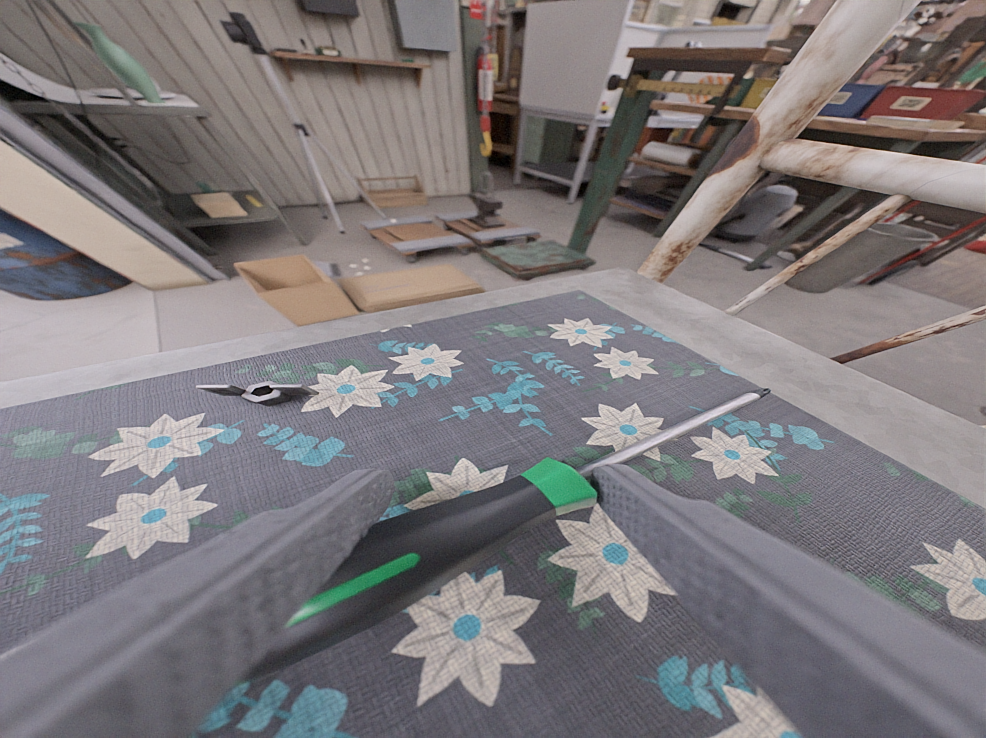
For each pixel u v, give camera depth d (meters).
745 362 0.168
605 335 0.175
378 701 0.069
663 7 4.311
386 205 2.301
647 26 2.207
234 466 0.107
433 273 1.503
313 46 1.550
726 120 1.912
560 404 0.136
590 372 0.152
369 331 0.169
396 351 0.155
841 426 0.139
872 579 0.093
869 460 0.124
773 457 0.122
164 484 0.101
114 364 0.141
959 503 0.113
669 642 0.080
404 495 0.103
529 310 0.189
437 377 0.144
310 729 0.066
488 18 1.701
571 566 0.091
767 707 0.072
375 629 0.078
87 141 1.366
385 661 0.074
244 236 1.815
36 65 1.301
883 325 1.495
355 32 1.553
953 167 0.122
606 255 1.914
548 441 0.122
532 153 2.992
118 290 1.343
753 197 1.918
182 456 0.109
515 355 0.158
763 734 0.069
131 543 0.089
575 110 2.069
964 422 0.145
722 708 0.072
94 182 0.978
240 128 1.725
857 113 1.423
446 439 0.120
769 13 4.919
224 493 0.100
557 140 2.866
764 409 0.141
